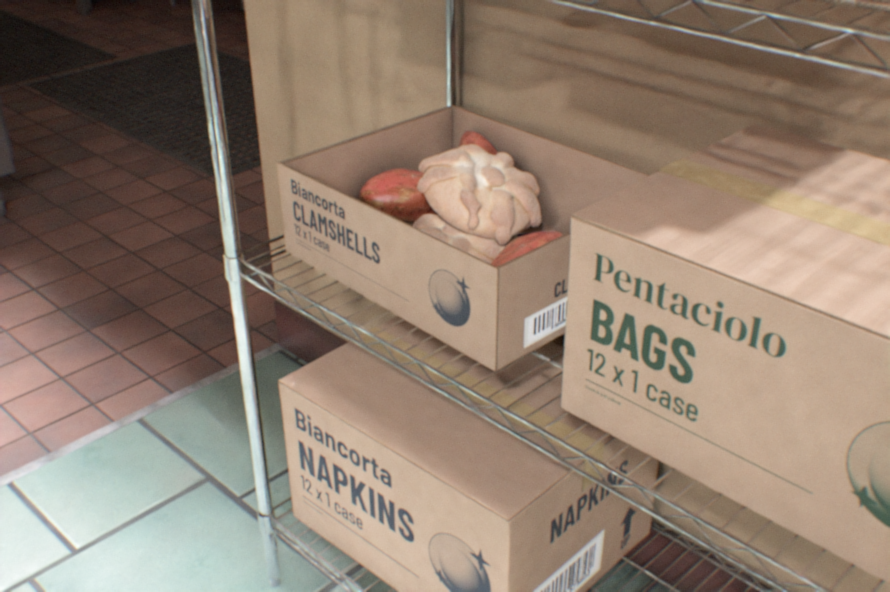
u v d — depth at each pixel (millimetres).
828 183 1174
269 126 2336
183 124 4071
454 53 1774
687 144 1539
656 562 1921
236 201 3451
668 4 1474
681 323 1058
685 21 1465
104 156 3806
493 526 1437
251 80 4535
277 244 2502
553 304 1346
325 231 1496
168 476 2229
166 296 2905
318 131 2207
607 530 1666
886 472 947
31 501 2168
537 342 1353
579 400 1214
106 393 2499
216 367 2591
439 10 1810
